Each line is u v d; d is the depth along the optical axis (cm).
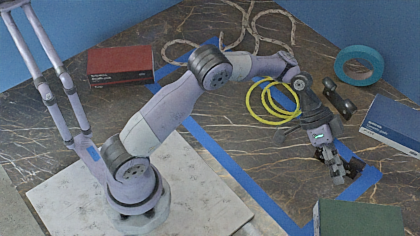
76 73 118.2
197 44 125.9
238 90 115.7
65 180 97.3
